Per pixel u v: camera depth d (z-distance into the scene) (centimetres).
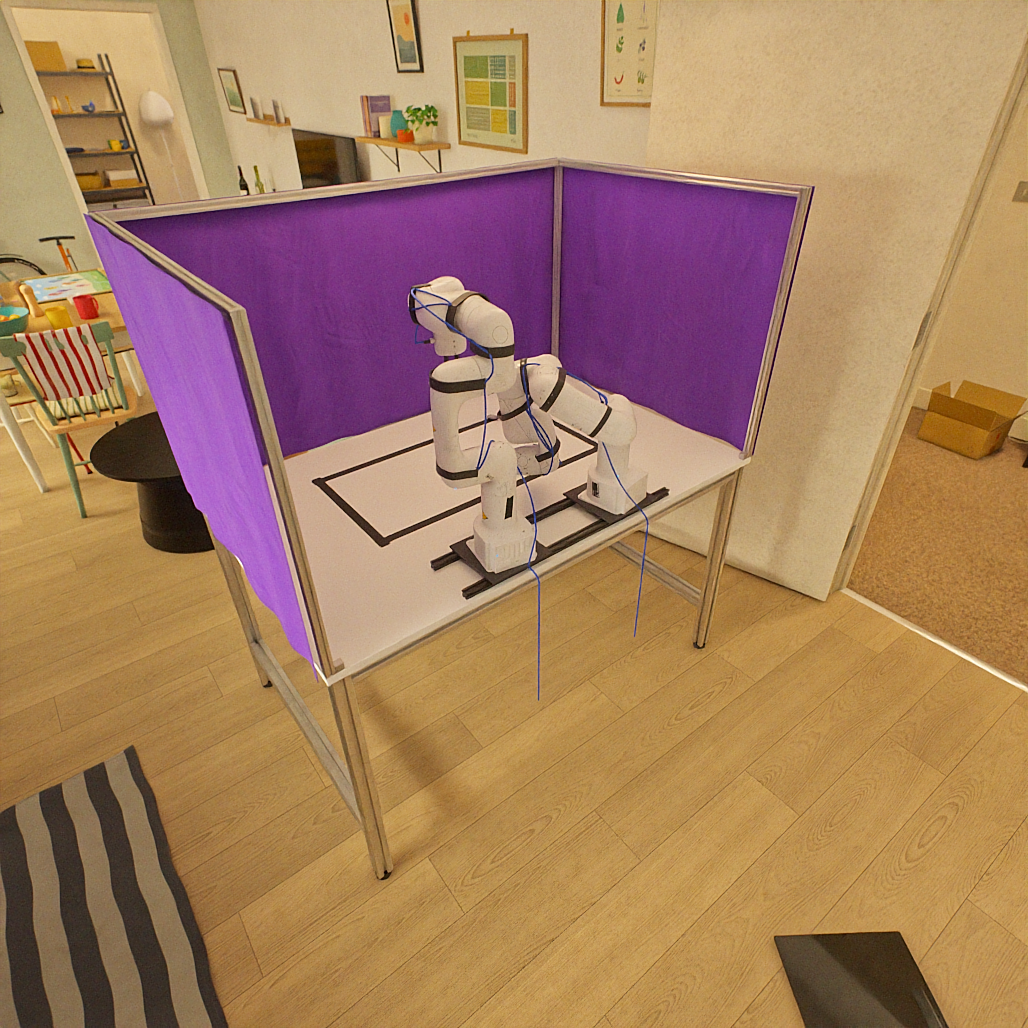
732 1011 150.0
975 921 164.9
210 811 191.6
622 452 163.2
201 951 161.4
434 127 360.3
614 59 253.3
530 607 258.7
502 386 129.6
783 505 248.6
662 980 154.9
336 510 176.3
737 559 272.6
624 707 218.0
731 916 165.7
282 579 121.3
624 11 242.4
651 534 294.8
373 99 374.5
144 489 284.4
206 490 154.2
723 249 179.4
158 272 106.7
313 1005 152.6
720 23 192.5
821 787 193.7
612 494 165.4
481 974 156.4
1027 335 343.9
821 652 236.6
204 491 156.0
